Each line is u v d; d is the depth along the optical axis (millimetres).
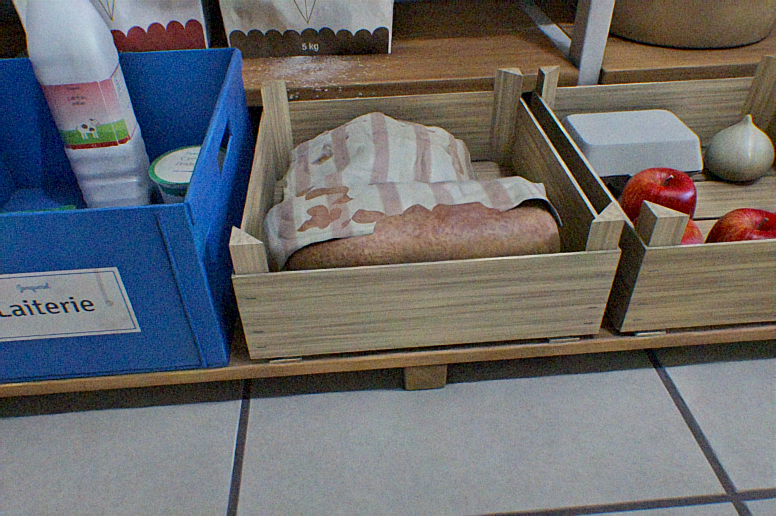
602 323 557
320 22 799
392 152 608
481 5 999
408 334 517
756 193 713
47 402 564
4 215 414
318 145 650
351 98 726
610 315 555
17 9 749
